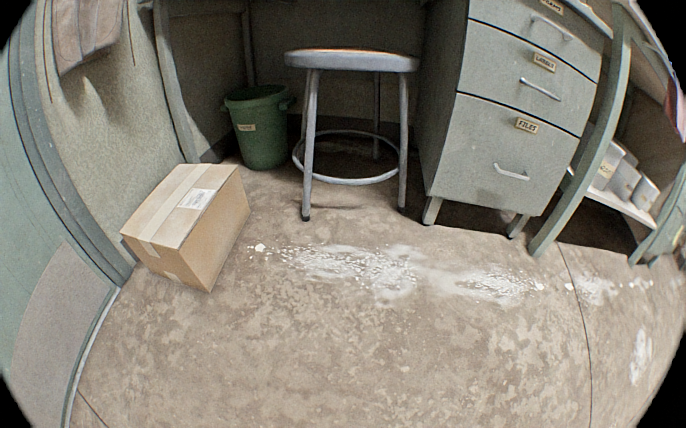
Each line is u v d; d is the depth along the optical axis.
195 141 0.763
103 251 0.410
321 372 0.390
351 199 0.770
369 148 1.036
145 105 0.487
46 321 0.182
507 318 0.442
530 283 0.506
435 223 0.691
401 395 0.348
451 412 0.305
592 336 0.317
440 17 0.449
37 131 0.154
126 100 0.412
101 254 0.406
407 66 0.427
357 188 0.814
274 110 0.746
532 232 0.654
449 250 0.613
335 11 0.699
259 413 0.317
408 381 0.369
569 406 0.200
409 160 0.967
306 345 0.432
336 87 0.972
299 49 0.483
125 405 0.243
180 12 0.411
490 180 0.494
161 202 0.488
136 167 0.515
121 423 0.199
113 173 0.433
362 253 0.611
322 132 0.830
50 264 0.232
